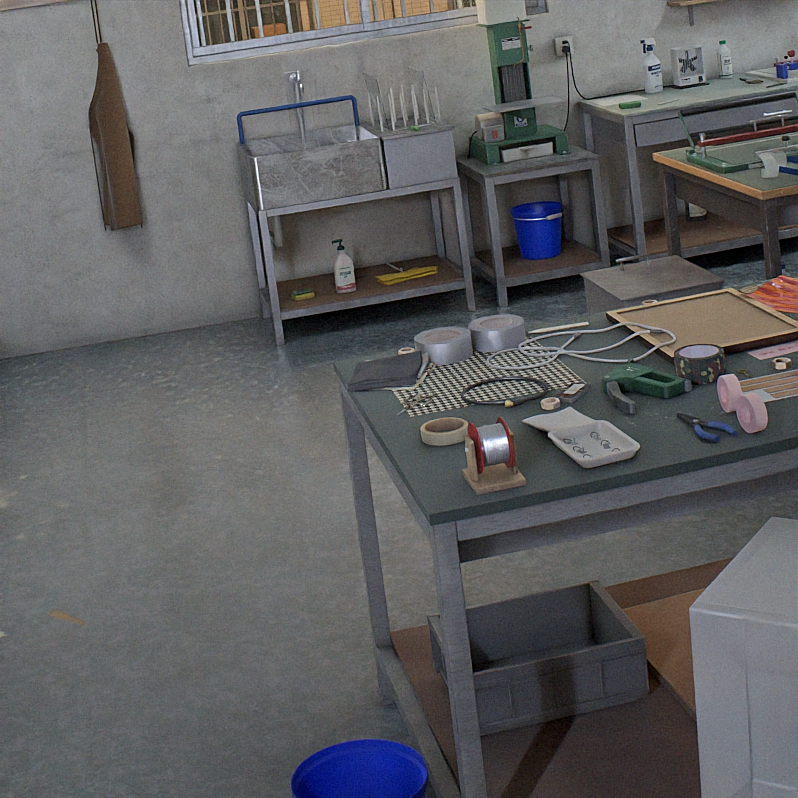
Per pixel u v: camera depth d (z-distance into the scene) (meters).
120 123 6.836
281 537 4.490
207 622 3.978
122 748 3.366
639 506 2.624
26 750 3.403
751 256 6.892
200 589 4.195
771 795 2.111
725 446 2.519
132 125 6.985
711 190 5.136
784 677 2.079
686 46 7.177
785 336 3.008
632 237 7.044
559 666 2.923
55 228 6.976
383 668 3.311
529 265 6.811
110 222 6.915
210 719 3.453
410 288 6.653
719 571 3.471
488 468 2.563
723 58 7.213
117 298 7.039
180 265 7.065
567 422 2.744
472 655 3.196
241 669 3.685
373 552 3.374
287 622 3.915
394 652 3.354
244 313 7.122
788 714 2.082
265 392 5.948
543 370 3.083
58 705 3.609
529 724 2.931
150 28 6.960
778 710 2.092
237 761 3.248
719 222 7.074
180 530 4.650
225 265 7.092
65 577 4.395
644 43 7.086
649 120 6.648
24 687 3.724
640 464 2.503
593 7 7.222
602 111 6.912
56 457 5.496
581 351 3.149
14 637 4.025
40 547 4.651
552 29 7.205
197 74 7.005
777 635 2.070
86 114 6.954
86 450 5.532
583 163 6.687
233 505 4.801
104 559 4.496
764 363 2.909
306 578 4.174
